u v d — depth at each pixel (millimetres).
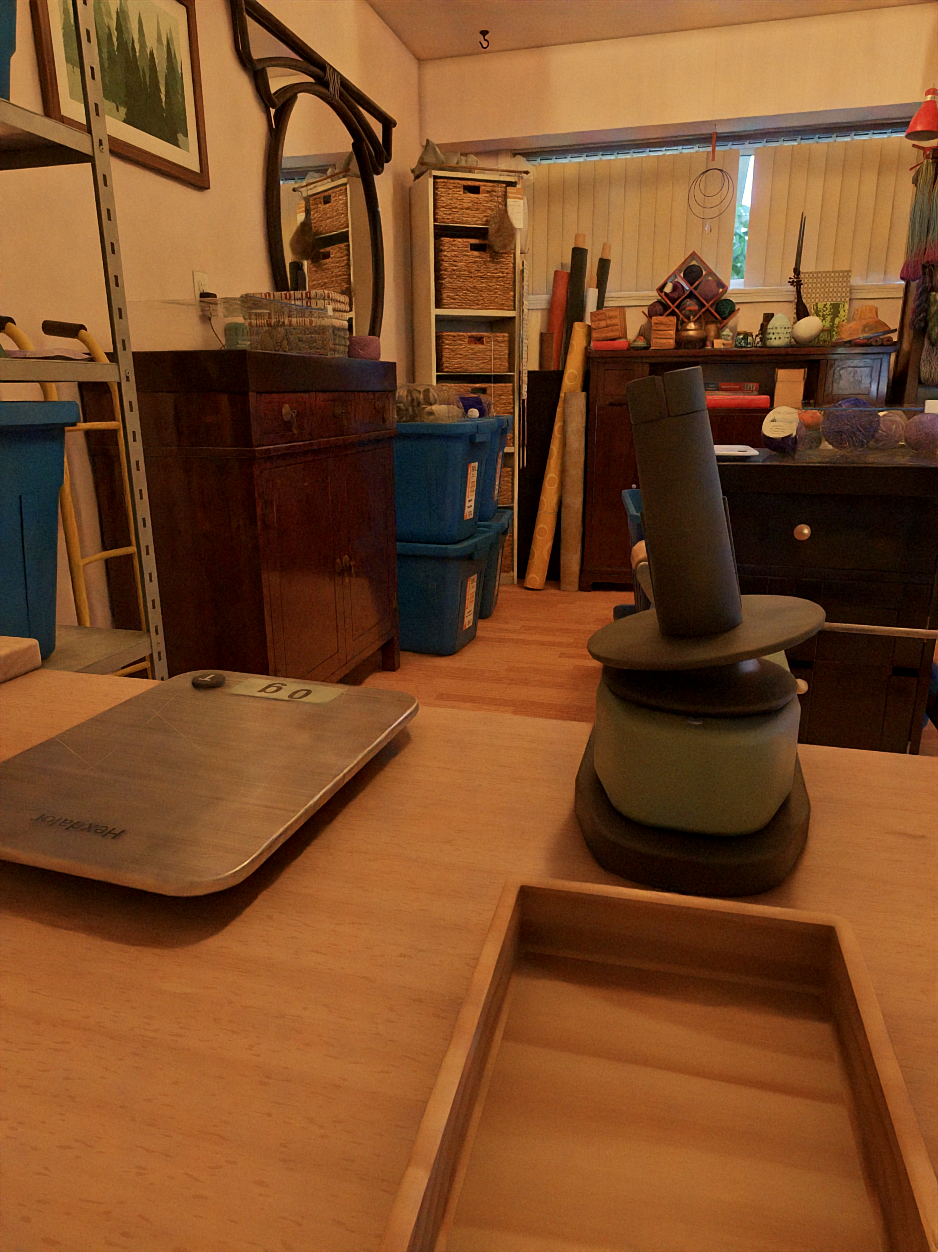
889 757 399
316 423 2108
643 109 3650
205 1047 225
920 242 3166
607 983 242
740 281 4004
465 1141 190
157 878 273
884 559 1581
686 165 3874
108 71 1910
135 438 1424
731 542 315
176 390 1828
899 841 326
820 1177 182
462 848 322
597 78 3666
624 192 3979
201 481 1885
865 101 3428
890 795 362
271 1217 179
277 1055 222
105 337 1976
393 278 3721
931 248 3159
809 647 1662
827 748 410
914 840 326
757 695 303
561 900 250
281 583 2004
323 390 2122
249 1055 223
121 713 412
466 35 3564
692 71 3563
